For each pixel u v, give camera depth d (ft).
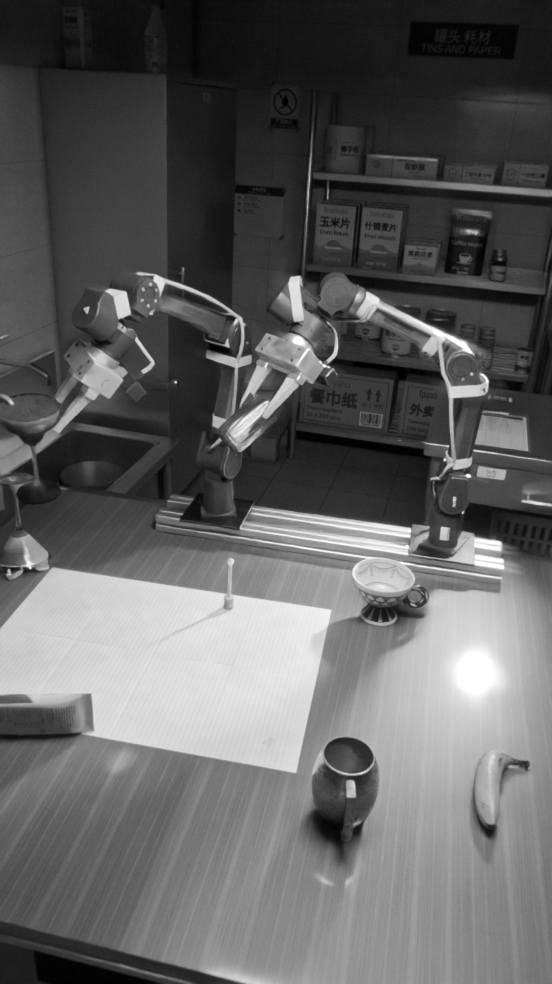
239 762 3.766
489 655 4.623
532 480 7.418
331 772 3.303
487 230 11.973
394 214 11.824
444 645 4.688
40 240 9.547
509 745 3.965
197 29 12.970
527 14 11.690
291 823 3.462
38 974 4.709
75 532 5.672
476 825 3.505
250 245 14.241
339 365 13.563
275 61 12.861
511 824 3.520
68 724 3.810
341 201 12.646
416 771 3.775
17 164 8.844
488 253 13.227
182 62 12.740
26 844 3.294
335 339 5.009
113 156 9.139
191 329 10.674
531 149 12.415
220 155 10.677
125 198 9.311
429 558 5.322
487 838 3.444
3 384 9.162
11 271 9.065
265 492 12.614
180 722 3.988
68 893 3.102
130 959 2.911
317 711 4.116
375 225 11.967
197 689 4.220
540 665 4.563
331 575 5.328
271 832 3.413
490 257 13.245
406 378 13.103
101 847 3.300
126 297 4.320
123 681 4.247
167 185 9.135
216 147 10.480
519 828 3.502
